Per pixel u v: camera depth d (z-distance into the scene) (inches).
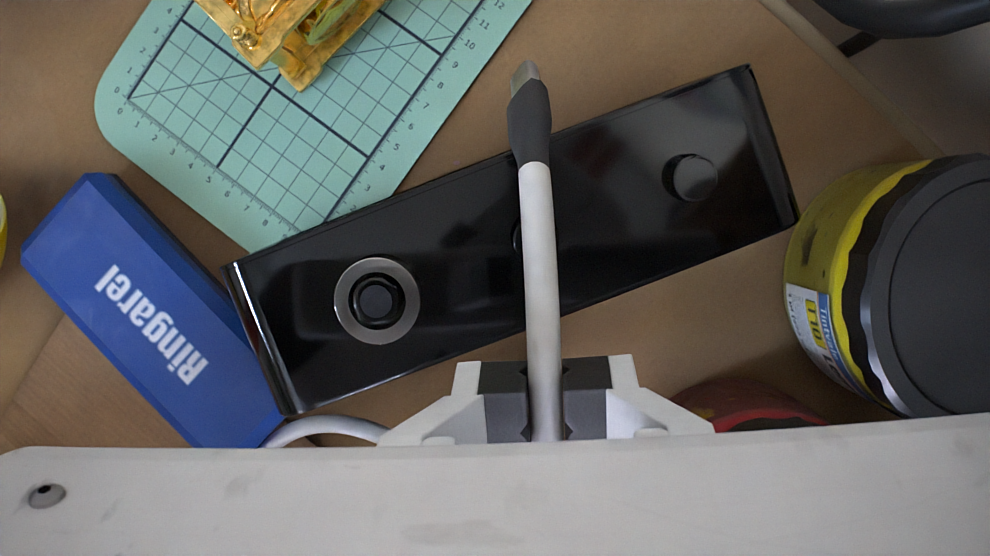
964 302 10.06
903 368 10.13
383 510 4.56
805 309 12.27
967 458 4.42
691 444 4.91
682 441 4.97
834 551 3.90
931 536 3.89
